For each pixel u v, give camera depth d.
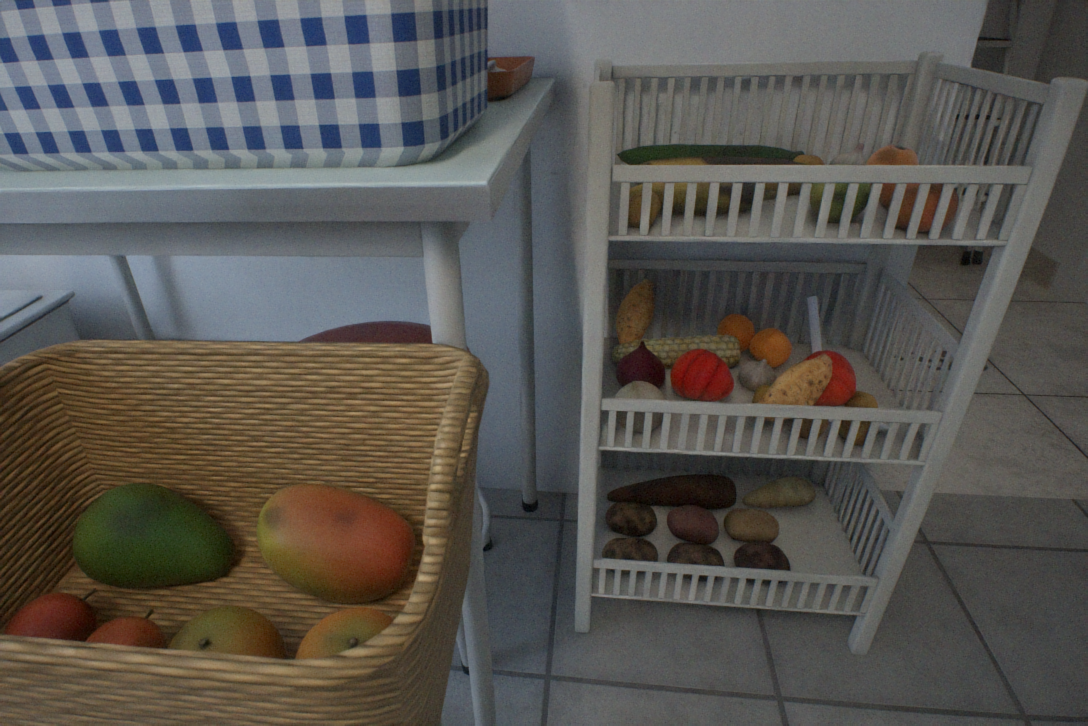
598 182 0.628
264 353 0.483
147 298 1.167
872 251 0.909
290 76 0.390
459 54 0.438
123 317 1.197
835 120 0.835
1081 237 1.861
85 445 0.524
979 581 1.030
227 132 0.418
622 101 0.861
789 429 0.810
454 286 0.459
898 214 0.607
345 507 0.468
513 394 1.164
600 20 0.838
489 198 0.384
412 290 1.084
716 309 1.025
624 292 1.003
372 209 0.398
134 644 0.401
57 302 1.069
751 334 0.957
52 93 0.422
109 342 0.498
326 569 0.445
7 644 0.257
